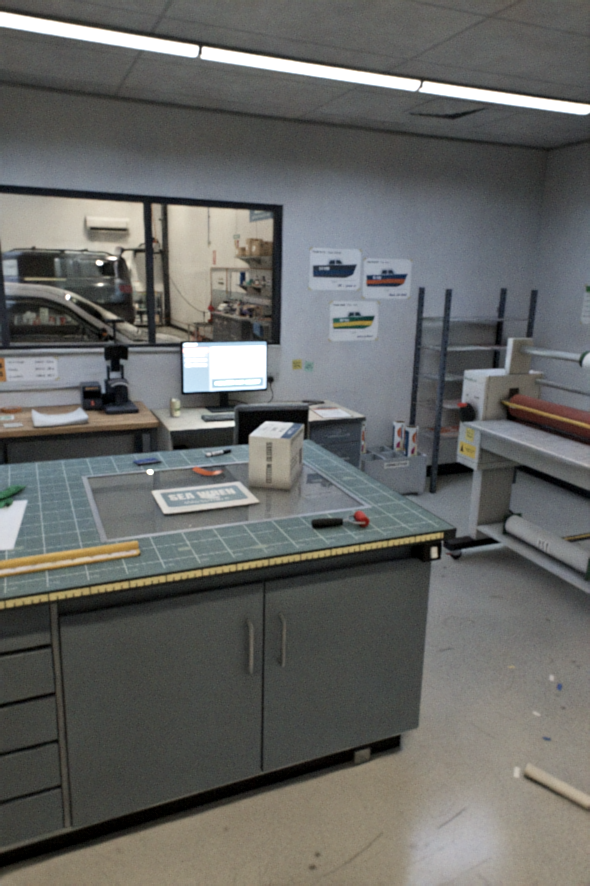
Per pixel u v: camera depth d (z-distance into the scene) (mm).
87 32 2833
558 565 3459
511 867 1955
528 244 5456
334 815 2115
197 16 2707
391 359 5214
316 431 4374
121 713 1869
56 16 2764
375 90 3718
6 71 3579
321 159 4599
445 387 5483
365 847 2003
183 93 3890
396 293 5084
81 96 3941
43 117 3892
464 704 2669
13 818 1819
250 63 3138
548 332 5447
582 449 3152
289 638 2032
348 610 2095
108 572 1762
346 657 2139
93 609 1774
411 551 2162
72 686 1791
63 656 1760
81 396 4176
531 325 5171
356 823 2087
